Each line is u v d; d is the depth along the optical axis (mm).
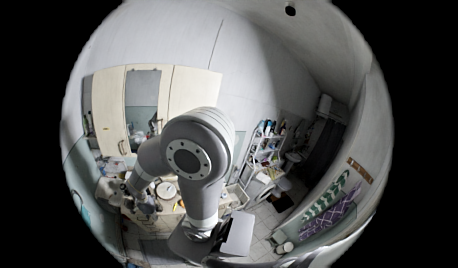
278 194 2013
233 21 670
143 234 656
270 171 1527
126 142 466
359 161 382
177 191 890
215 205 190
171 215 688
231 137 139
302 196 2037
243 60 956
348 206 307
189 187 139
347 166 518
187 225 258
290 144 2346
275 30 794
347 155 537
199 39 674
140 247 408
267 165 1610
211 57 806
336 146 1765
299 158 2404
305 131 2661
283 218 1470
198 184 132
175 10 385
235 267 52
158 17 358
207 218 198
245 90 1144
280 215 1546
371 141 250
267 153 1982
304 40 704
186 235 302
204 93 597
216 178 126
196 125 104
